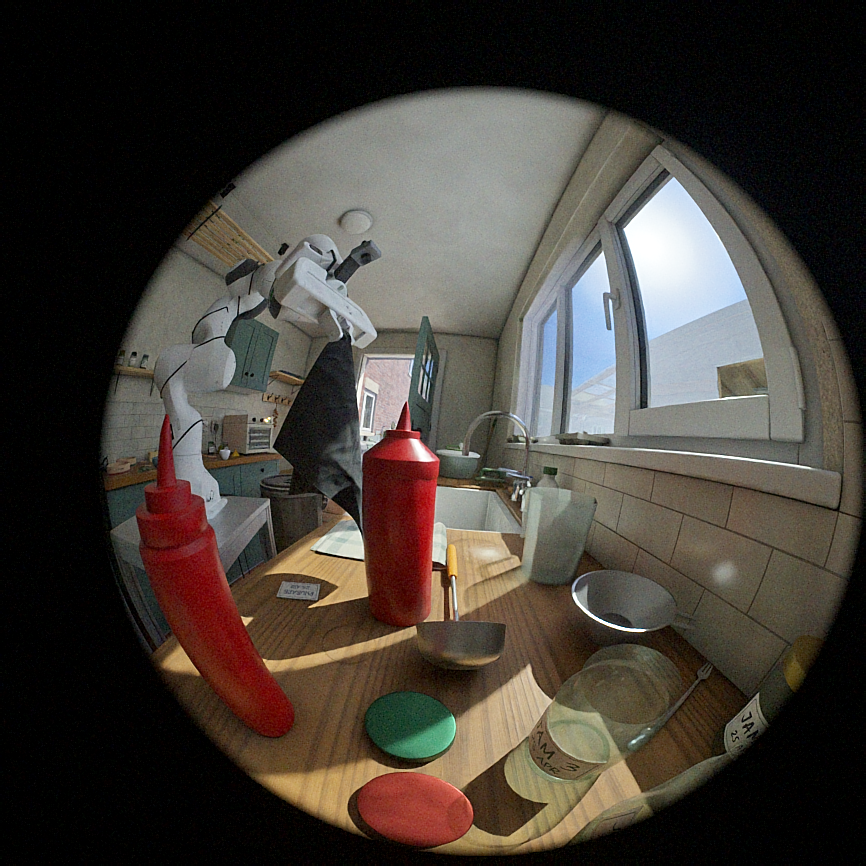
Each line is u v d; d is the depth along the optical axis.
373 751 0.069
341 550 0.361
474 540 0.523
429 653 0.150
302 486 0.244
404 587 0.222
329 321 0.219
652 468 0.310
